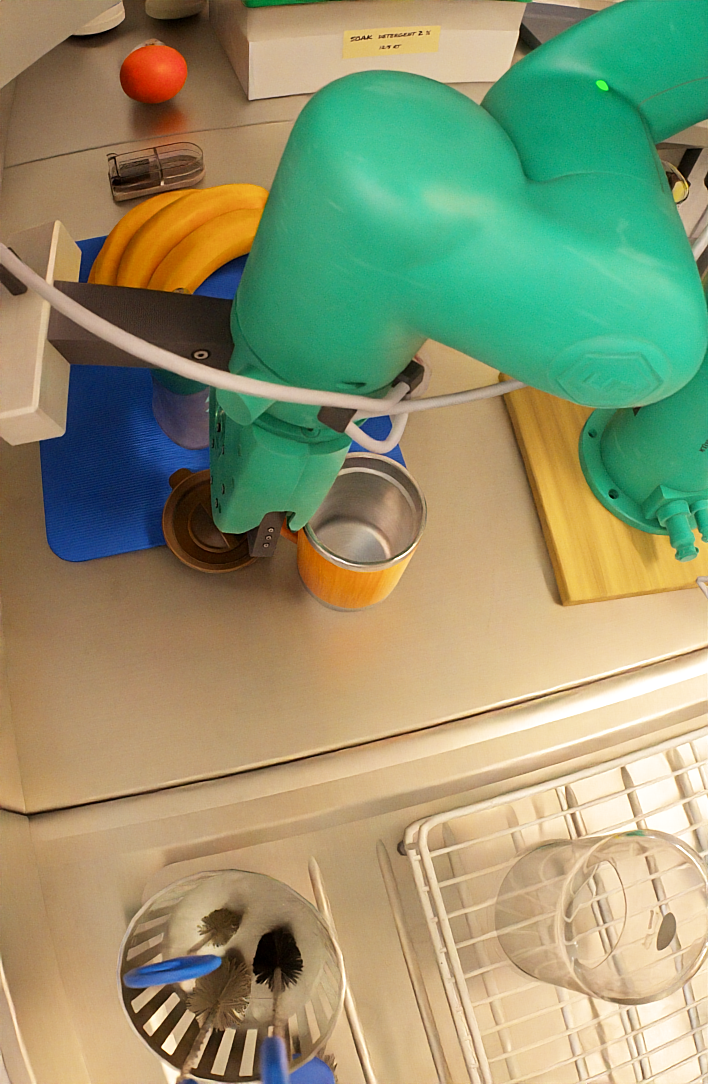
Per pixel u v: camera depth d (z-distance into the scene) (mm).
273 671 504
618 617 544
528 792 430
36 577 514
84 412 569
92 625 504
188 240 536
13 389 256
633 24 211
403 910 454
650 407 491
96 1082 382
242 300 271
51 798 454
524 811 487
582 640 534
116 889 437
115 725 479
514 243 204
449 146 199
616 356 223
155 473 553
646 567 547
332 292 227
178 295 288
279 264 233
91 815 452
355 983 433
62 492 539
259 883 450
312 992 413
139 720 482
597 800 471
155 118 737
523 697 513
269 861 460
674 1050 422
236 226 550
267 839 464
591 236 207
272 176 705
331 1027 293
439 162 195
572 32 226
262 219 239
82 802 457
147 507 541
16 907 375
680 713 520
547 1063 417
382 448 299
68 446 555
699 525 535
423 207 193
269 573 533
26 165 693
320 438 320
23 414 254
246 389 216
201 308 290
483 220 201
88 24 784
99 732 476
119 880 439
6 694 468
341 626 522
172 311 285
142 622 509
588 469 565
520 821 484
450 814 421
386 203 192
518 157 214
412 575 542
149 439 564
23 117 732
